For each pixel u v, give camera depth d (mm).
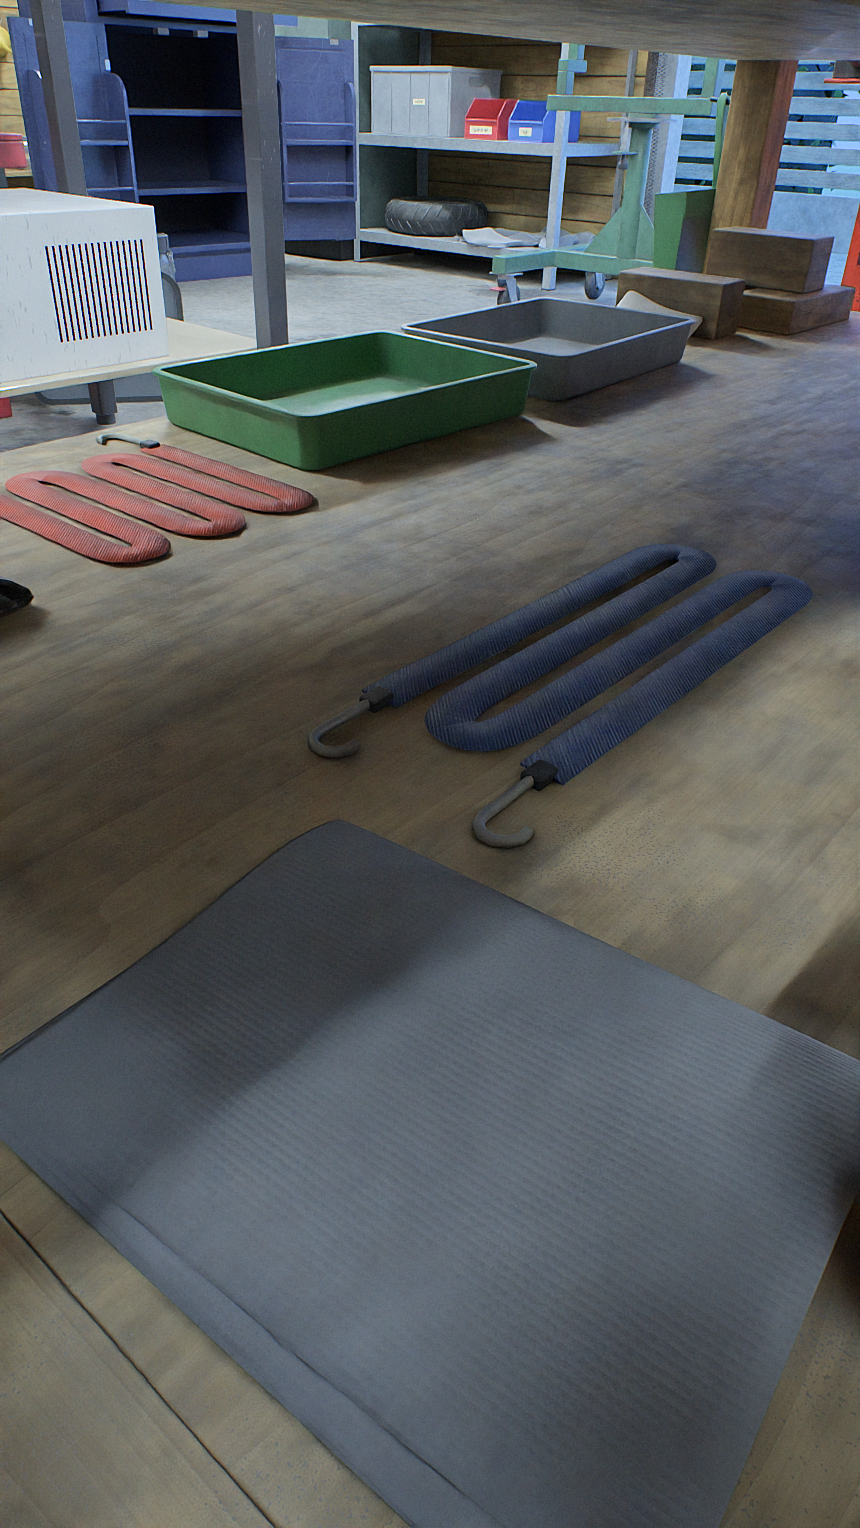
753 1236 267
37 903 387
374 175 4183
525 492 811
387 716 511
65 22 3019
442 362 1063
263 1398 242
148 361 1527
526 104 3595
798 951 375
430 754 482
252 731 496
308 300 3394
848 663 573
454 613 616
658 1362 246
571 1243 270
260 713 510
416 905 368
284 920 369
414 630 595
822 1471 232
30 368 1413
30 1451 231
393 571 669
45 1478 227
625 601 628
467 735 490
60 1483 226
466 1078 312
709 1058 304
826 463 899
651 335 1136
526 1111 301
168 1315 258
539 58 3823
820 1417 241
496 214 4203
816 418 1030
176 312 2144
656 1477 226
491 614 616
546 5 761
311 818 437
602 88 3715
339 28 3791
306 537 716
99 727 495
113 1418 237
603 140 3790
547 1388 241
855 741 502
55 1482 226
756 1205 272
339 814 440
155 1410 239
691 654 569
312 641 580
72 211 1371
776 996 356
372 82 3871
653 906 394
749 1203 273
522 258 3155
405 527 738
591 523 755
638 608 620
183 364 946
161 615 603
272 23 1400
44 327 1405
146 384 2208
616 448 922
